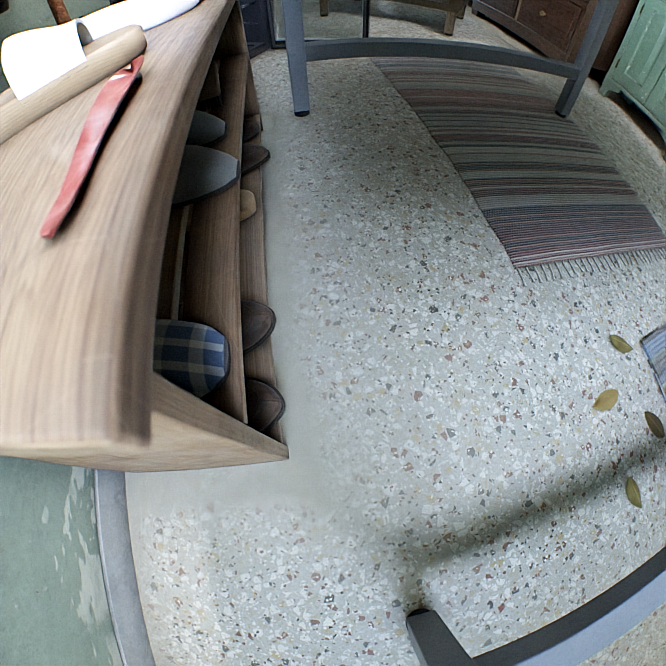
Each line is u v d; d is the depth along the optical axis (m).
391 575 0.416
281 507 0.460
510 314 0.582
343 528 0.447
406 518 0.451
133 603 0.365
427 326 0.575
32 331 0.082
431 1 1.085
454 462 0.482
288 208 0.690
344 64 1.019
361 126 0.821
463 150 0.772
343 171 0.738
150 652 0.340
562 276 0.615
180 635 0.366
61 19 0.221
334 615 0.391
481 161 0.755
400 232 0.659
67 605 0.245
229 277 0.331
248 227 0.595
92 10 0.351
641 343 0.545
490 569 0.409
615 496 0.434
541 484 0.458
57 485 0.316
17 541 0.217
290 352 0.559
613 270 0.627
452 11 1.095
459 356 0.551
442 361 0.549
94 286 0.088
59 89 0.149
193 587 0.404
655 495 0.422
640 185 0.779
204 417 0.186
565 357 0.545
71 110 0.152
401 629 0.378
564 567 0.395
